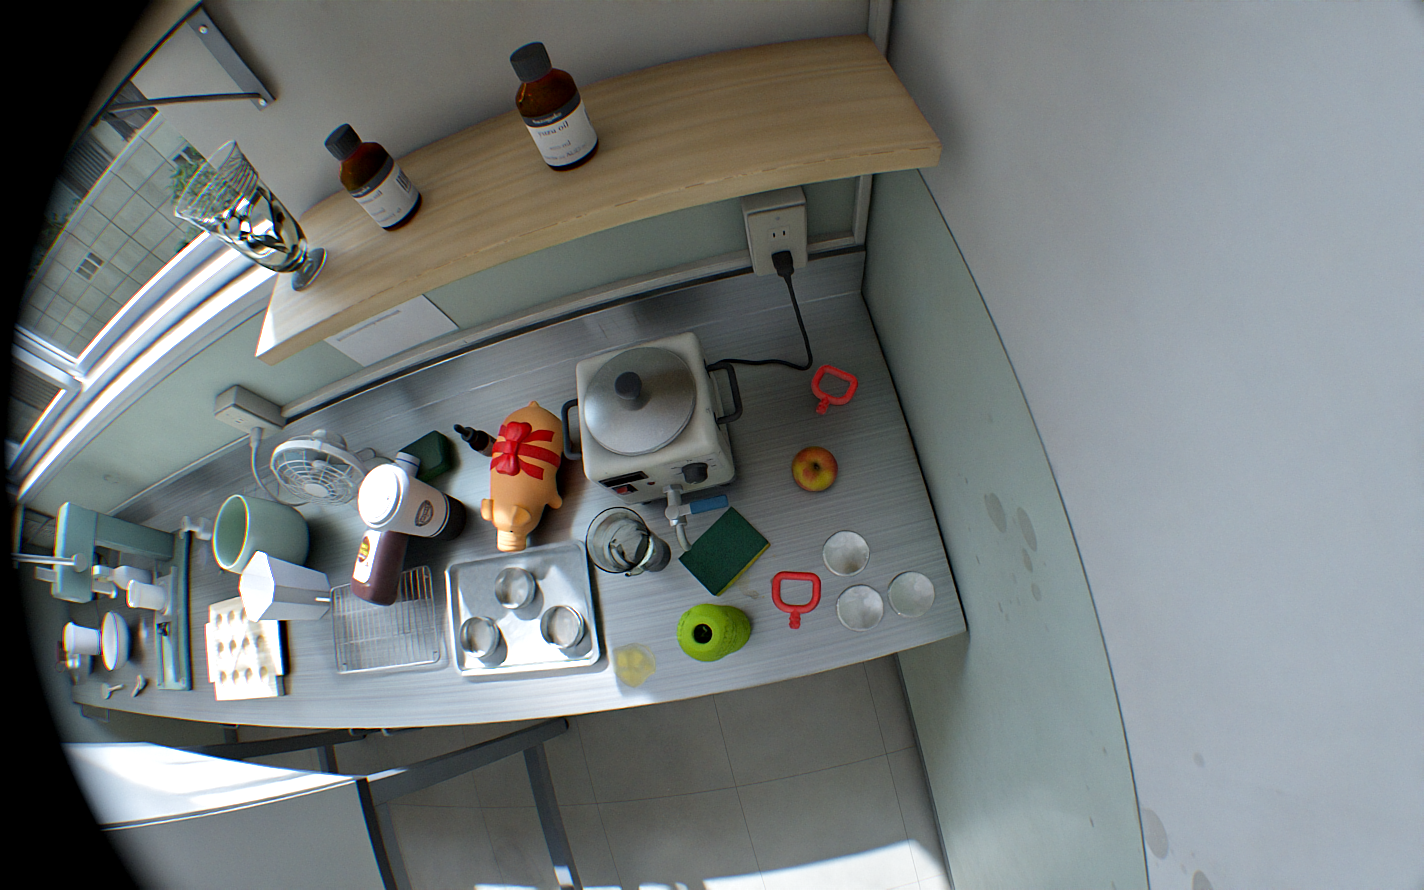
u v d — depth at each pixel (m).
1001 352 0.403
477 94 0.355
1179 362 0.211
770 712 1.397
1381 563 0.112
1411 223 0.079
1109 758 0.325
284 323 0.318
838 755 1.353
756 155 0.340
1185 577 0.233
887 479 0.718
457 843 1.233
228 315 0.409
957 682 0.771
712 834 1.279
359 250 0.336
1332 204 0.106
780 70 0.376
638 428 0.542
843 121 0.351
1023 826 0.540
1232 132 0.136
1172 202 0.184
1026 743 0.503
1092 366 0.287
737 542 0.663
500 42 0.317
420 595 0.674
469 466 0.737
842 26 0.393
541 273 0.614
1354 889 0.093
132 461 0.536
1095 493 0.314
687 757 1.356
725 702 1.407
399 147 0.368
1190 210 0.175
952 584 0.671
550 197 0.336
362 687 0.624
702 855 1.257
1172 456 0.231
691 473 0.567
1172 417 0.225
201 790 0.329
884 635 0.653
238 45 0.183
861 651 0.648
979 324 0.430
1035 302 0.333
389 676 0.632
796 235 0.624
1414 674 0.093
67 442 0.359
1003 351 0.399
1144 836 0.275
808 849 1.262
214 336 0.440
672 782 1.331
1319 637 0.142
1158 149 0.179
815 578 0.666
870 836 1.271
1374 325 0.104
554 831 1.088
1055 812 0.436
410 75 0.306
